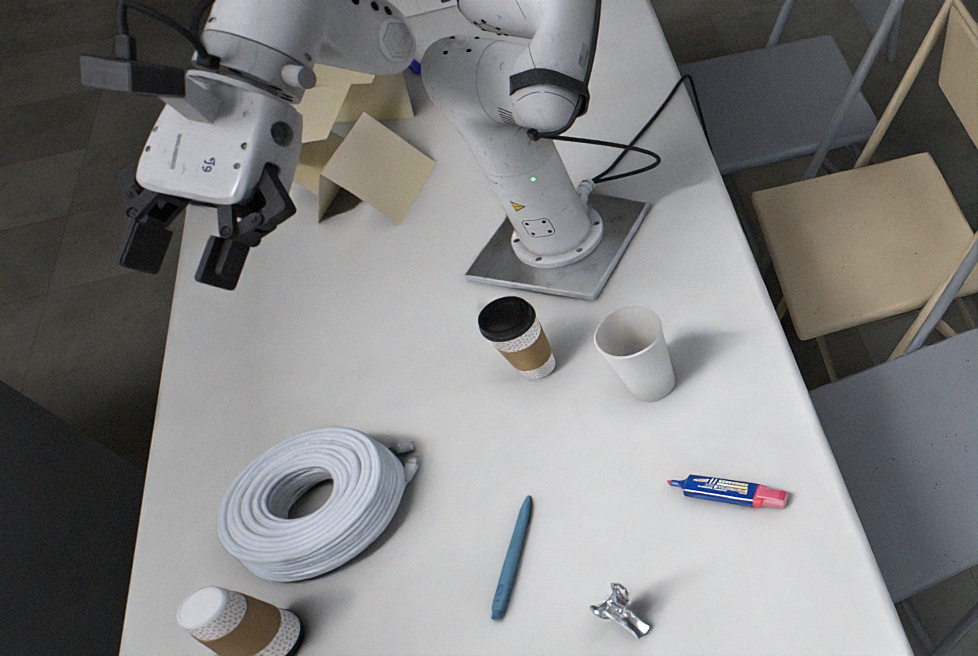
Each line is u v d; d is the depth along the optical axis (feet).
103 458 4.885
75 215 7.471
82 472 4.701
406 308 3.776
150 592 2.979
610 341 3.360
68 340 6.642
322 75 4.217
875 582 3.049
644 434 3.403
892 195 5.618
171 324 3.707
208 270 2.259
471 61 3.138
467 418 3.435
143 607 2.947
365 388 3.514
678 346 3.674
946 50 5.248
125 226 7.400
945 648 4.660
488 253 3.931
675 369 3.600
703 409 3.480
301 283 3.854
